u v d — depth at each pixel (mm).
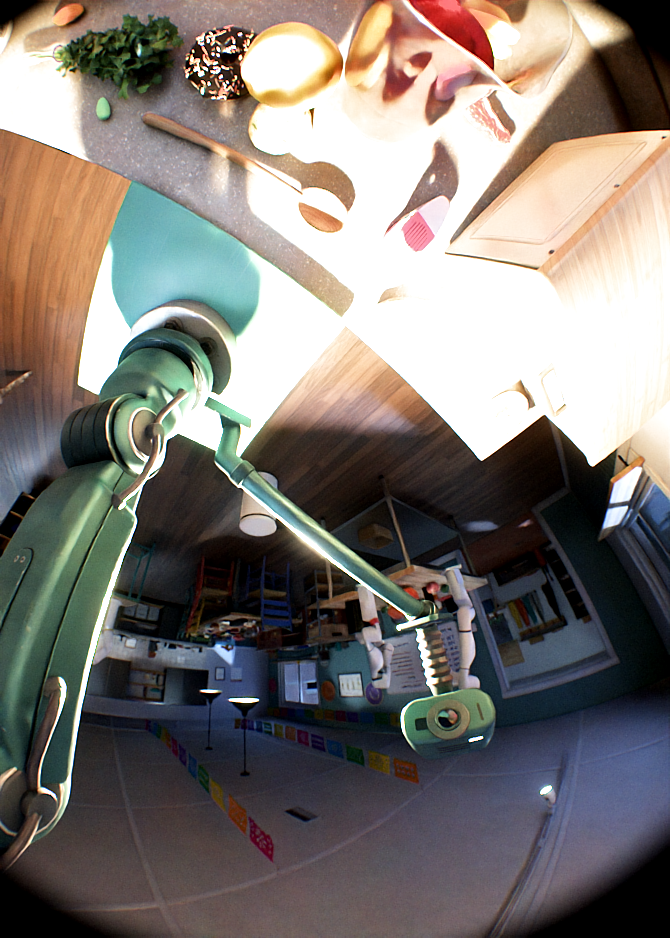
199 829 673
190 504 2134
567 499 2535
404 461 1943
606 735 726
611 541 1781
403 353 376
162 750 1934
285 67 80
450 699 171
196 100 121
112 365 319
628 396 209
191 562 3094
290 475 1949
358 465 1930
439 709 168
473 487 2327
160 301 270
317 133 166
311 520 288
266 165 189
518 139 144
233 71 94
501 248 178
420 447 1845
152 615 4388
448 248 255
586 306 138
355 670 3832
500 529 3266
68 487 120
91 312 258
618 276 114
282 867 431
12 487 1791
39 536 96
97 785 812
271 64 77
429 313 315
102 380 332
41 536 96
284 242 255
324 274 288
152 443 168
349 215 236
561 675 1682
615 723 782
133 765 1353
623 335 152
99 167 510
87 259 768
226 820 825
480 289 257
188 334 268
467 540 3357
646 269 102
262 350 338
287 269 280
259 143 165
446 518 2736
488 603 4454
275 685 5077
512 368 399
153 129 134
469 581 1852
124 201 176
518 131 136
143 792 945
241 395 387
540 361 267
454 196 213
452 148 170
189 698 3834
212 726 3451
